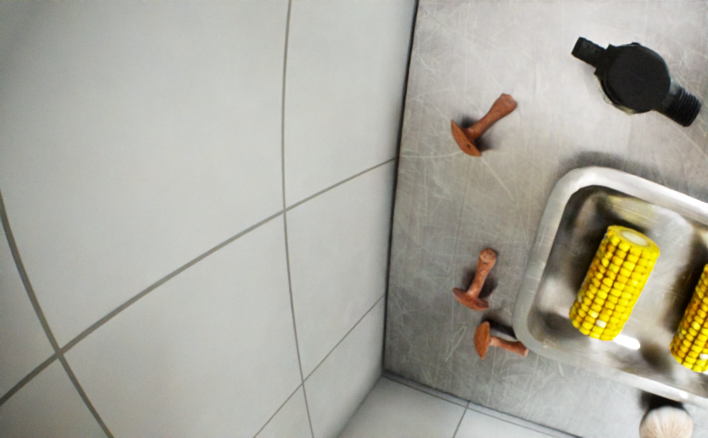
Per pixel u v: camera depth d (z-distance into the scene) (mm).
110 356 120
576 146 285
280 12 151
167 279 146
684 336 289
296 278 251
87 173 93
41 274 83
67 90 73
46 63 61
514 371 413
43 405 87
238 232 185
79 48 70
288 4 153
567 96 268
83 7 64
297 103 194
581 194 297
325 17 183
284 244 228
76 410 103
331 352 334
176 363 161
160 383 152
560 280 343
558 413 422
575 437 443
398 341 449
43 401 87
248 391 228
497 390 434
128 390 132
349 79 231
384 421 429
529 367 403
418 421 437
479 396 449
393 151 331
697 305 274
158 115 115
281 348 255
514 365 409
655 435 342
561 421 426
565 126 280
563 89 267
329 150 241
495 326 393
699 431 369
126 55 89
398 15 252
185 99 124
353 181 284
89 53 75
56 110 72
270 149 188
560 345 336
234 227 181
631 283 272
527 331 334
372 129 284
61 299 93
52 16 55
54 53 62
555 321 356
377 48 246
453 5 259
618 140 271
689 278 299
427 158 332
